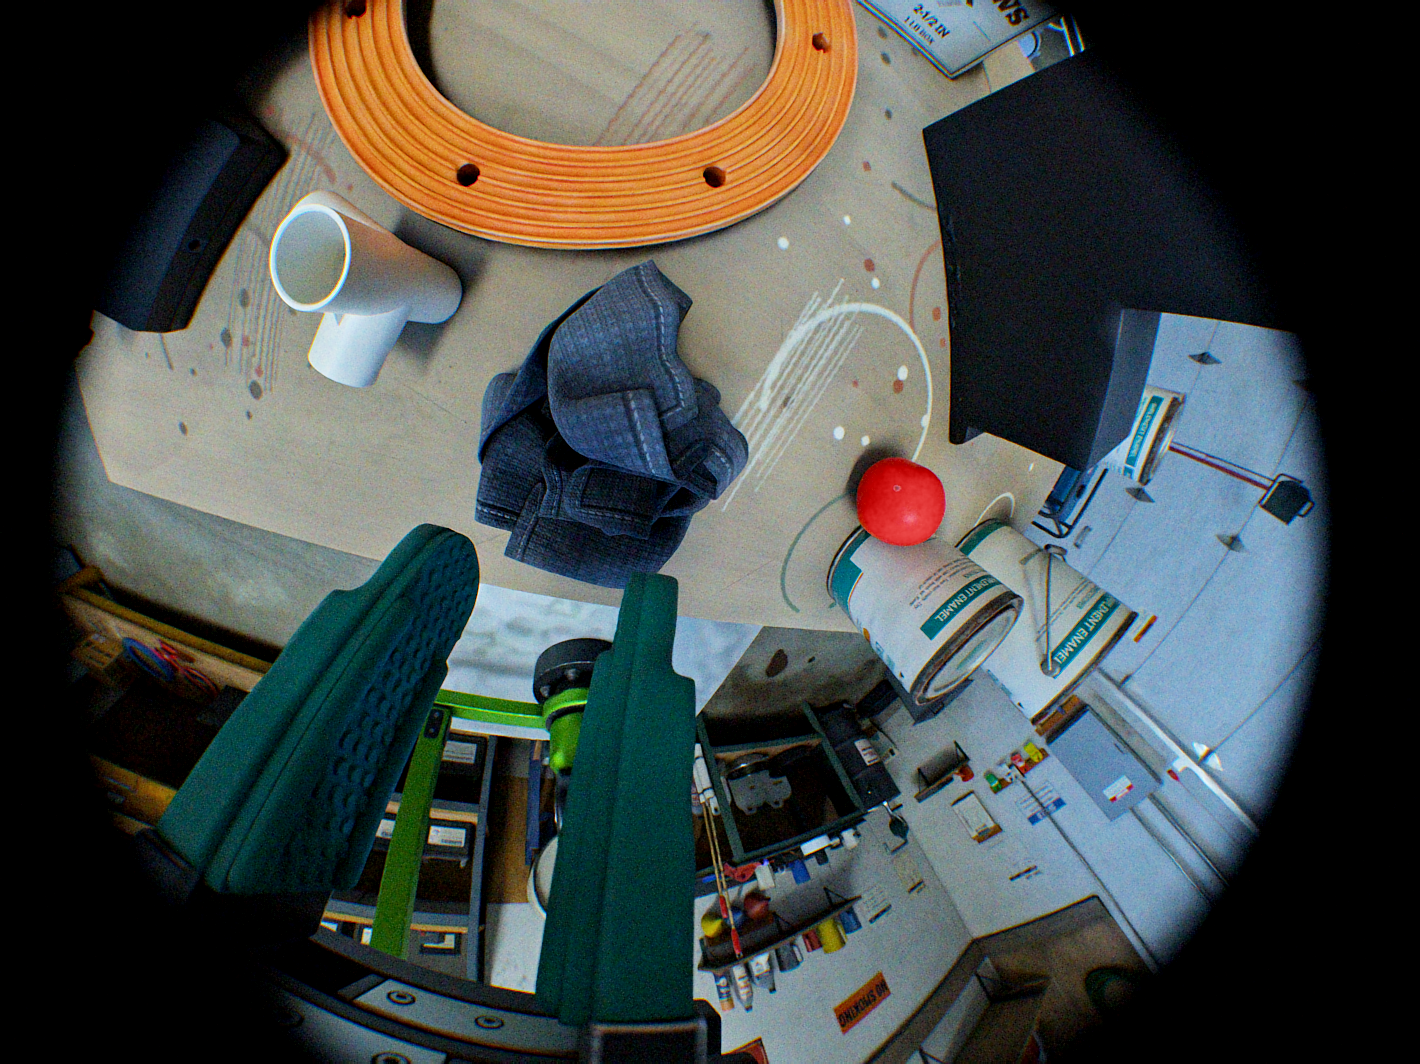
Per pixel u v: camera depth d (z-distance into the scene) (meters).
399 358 0.115
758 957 0.868
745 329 0.152
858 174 0.112
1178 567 0.797
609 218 0.097
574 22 0.051
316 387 0.105
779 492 0.212
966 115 0.070
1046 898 0.824
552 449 0.133
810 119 0.083
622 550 0.159
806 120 0.083
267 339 0.082
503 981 0.601
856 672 2.072
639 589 0.062
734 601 0.256
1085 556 1.327
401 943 0.124
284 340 0.087
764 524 0.223
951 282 0.149
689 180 0.094
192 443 0.082
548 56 0.059
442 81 0.053
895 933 1.104
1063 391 0.114
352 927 0.448
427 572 0.053
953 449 0.232
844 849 1.632
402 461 0.141
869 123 0.094
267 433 0.103
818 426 0.193
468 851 0.823
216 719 0.531
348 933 0.397
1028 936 0.759
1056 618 0.196
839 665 1.924
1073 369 0.103
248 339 0.077
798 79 0.071
